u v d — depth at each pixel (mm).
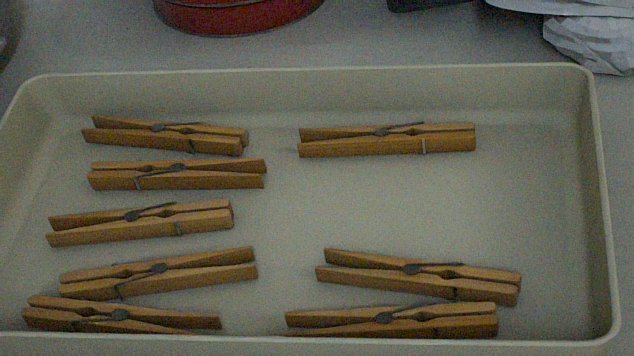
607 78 501
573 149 459
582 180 439
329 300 411
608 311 361
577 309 393
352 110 490
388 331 384
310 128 475
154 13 586
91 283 416
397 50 536
